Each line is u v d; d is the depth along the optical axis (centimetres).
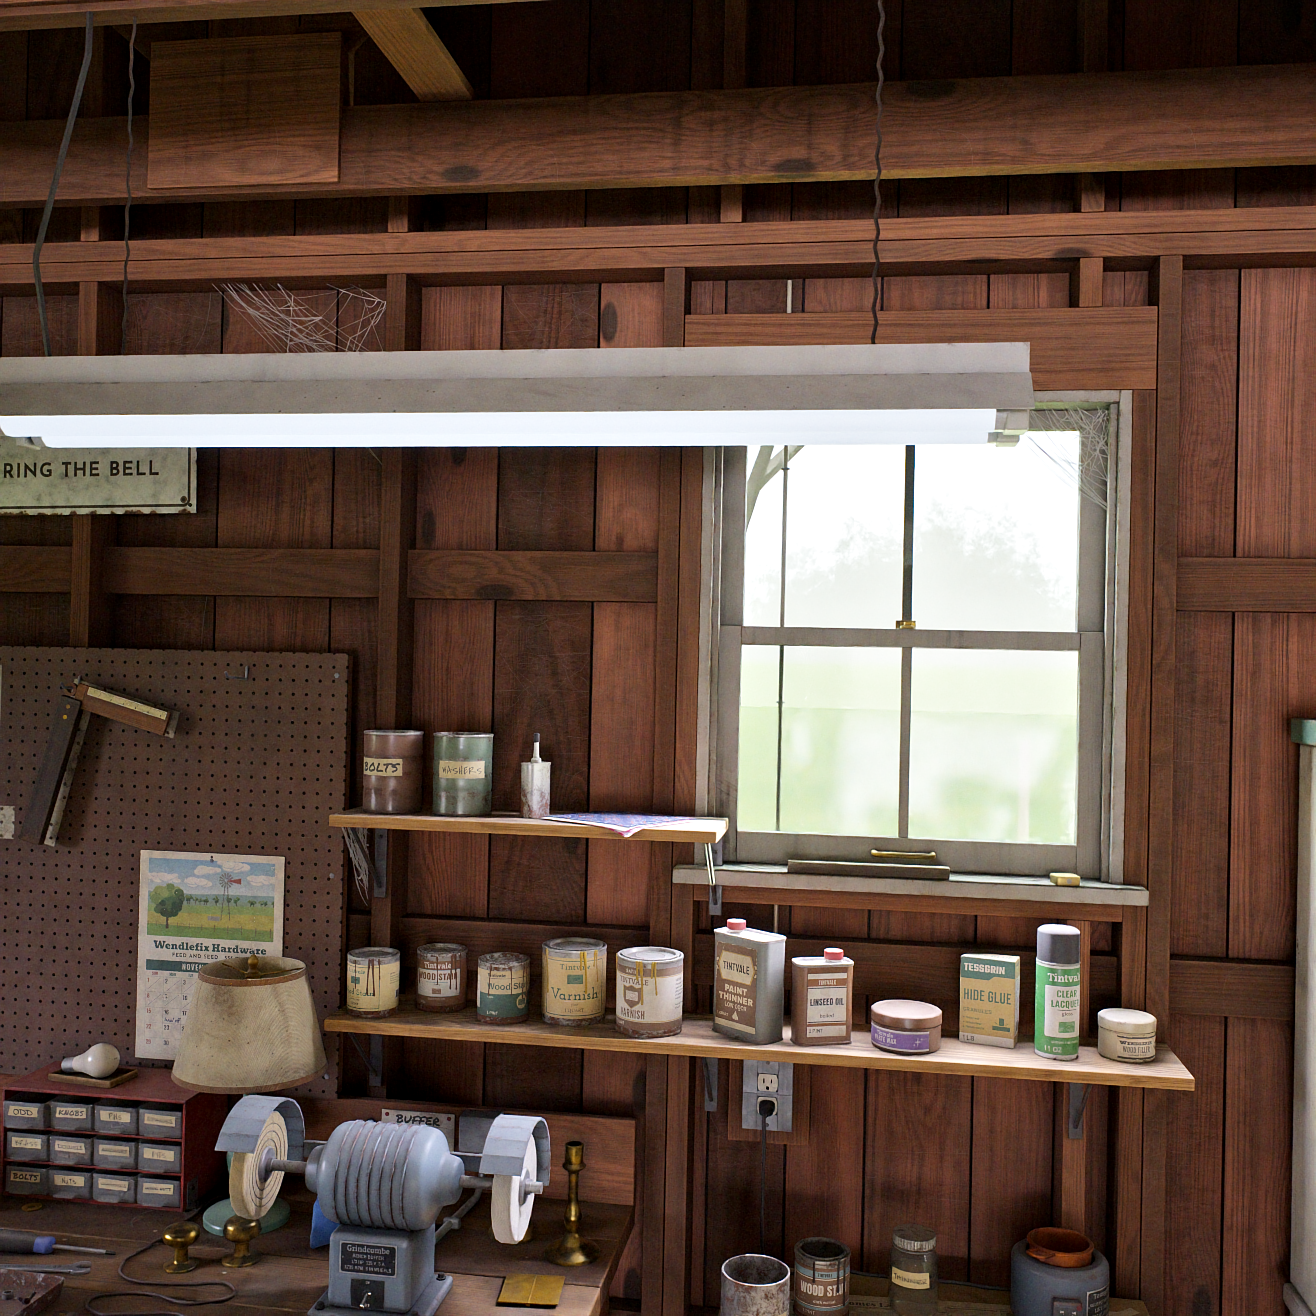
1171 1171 225.6
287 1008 214.4
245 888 238.5
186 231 255.8
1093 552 227.2
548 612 243.7
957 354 140.2
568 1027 217.3
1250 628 224.7
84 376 155.8
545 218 244.7
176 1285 196.4
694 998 234.9
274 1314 188.5
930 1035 207.0
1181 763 226.2
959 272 231.1
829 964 210.4
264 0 155.8
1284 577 219.6
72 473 248.8
